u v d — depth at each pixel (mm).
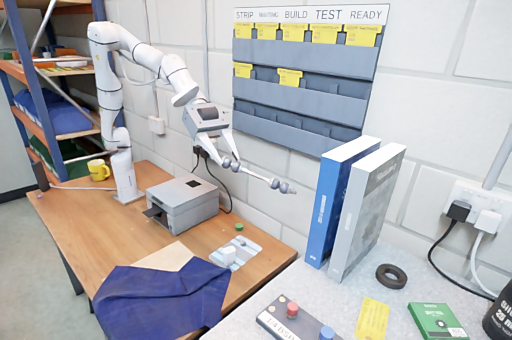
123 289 889
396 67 666
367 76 702
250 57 941
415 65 638
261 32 881
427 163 689
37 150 2225
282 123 951
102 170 1505
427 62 620
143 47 904
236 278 959
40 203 1303
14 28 1312
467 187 616
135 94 1647
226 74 1071
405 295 645
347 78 748
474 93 581
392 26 644
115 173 1283
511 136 550
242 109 1061
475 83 575
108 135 1167
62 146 2176
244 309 596
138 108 1678
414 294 648
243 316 581
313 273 696
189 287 907
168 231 1167
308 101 844
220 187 1348
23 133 2386
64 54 1893
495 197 585
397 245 814
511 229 610
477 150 609
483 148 600
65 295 1722
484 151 601
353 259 675
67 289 1762
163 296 864
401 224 785
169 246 1081
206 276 934
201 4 1020
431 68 618
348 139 804
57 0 1410
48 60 1466
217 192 1235
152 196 1144
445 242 717
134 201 1356
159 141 1627
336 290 651
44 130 1554
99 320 816
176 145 1507
